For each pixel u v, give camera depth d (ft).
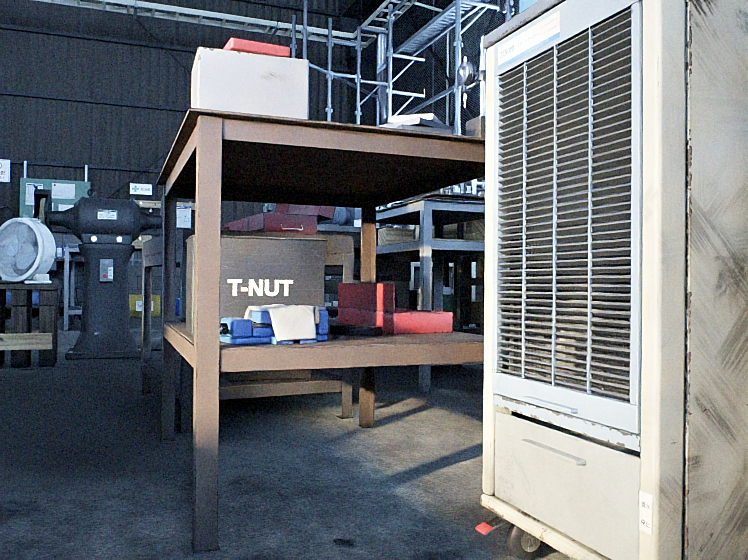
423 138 4.563
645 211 2.788
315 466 5.922
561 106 3.371
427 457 6.271
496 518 3.895
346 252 8.077
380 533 4.332
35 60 31.492
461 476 5.652
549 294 3.412
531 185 3.622
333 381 8.005
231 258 4.939
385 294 5.530
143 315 9.599
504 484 3.807
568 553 3.226
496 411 3.903
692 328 2.792
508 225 3.826
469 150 4.696
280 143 4.193
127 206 14.501
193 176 6.333
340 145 4.341
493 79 3.939
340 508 4.812
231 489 5.227
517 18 3.670
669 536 2.743
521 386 3.621
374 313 5.756
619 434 2.934
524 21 3.614
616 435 2.951
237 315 4.952
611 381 3.131
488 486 3.929
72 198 31.719
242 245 4.967
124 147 32.927
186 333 5.210
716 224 2.846
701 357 2.811
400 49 25.053
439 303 12.943
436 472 5.768
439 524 4.506
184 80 33.982
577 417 3.222
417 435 7.190
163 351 6.734
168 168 5.899
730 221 2.877
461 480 5.536
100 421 7.712
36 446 6.491
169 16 29.957
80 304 29.746
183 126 4.309
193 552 3.964
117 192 32.766
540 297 3.664
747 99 2.920
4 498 4.912
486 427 3.953
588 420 3.151
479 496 5.116
